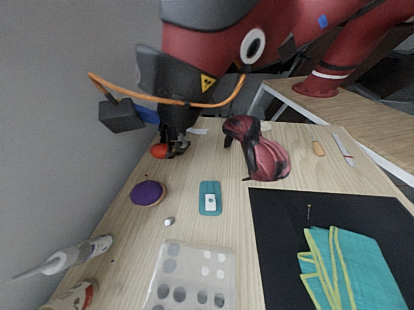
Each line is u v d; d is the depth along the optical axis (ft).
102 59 0.664
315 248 0.580
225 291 0.521
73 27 0.522
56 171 0.551
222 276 0.541
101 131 0.732
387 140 1.148
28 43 0.414
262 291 0.520
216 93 3.895
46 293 0.596
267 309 0.487
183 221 0.696
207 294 0.507
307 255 0.582
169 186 0.835
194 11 0.286
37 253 0.535
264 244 0.622
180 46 0.354
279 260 0.582
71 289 0.479
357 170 0.898
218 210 0.692
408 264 0.567
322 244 0.591
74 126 0.589
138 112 0.535
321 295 0.493
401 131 1.228
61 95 0.522
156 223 0.691
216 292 0.520
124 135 0.922
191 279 0.546
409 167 0.961
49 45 0.462
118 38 0.736
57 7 0.466
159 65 0.369
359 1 0.400
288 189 0.811
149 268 0.571
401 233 0.645
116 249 0.618
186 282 0.540
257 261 0.582
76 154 0.619
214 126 1.258
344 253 0.570
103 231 0.669
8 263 0.456
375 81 2.443
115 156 0.871
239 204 0.753
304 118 3.762
